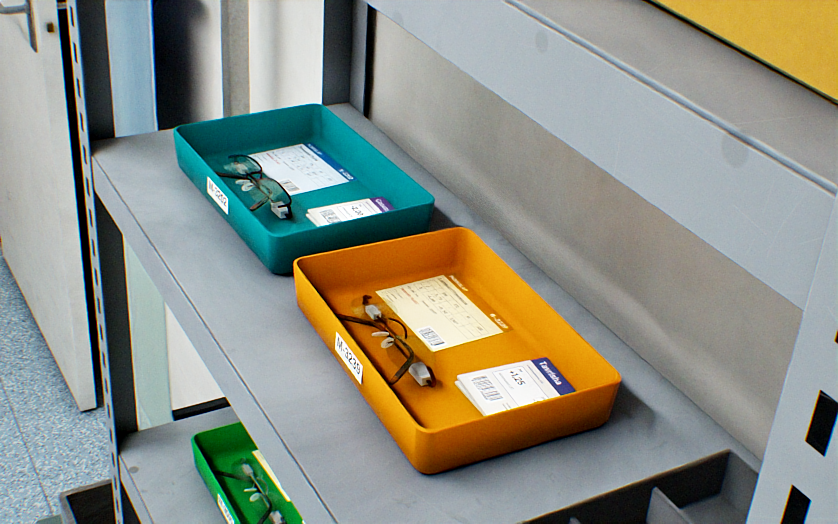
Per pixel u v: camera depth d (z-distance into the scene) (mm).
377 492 810
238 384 916
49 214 2725
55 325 2967
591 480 835
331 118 1248
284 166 1221
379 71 1330
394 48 1286
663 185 408
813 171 350
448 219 1155
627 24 454
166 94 2112
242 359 933
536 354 958
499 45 484
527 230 1117
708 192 388
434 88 1224
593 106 435
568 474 839
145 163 1215
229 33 1535
